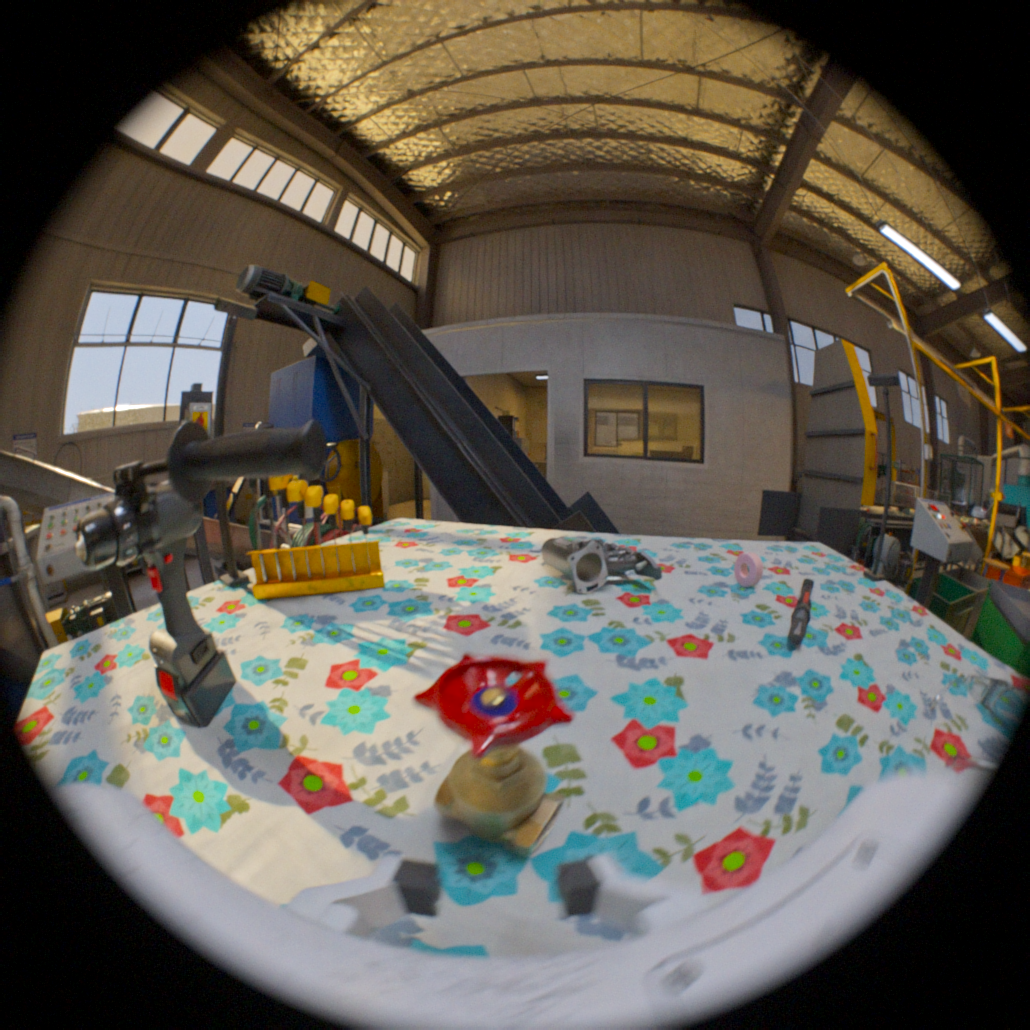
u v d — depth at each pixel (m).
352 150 2.938
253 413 3.757
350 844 0.102
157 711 0.111
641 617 0.469
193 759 0.095
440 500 4.114
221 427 0.447
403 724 0.250
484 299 7.618
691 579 0.605
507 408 6.305
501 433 2.123
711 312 6.135
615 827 0.137
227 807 0.073
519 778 0.130
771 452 2.940
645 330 3.136
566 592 0.576
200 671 0.179
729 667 0.310
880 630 0.240
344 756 0.193
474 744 0.097
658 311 6.540
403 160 4.001
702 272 5.947
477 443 1.761
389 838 0.120
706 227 5.343
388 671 0.331
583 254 6.716
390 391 1.758
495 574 0.664
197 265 1.731
